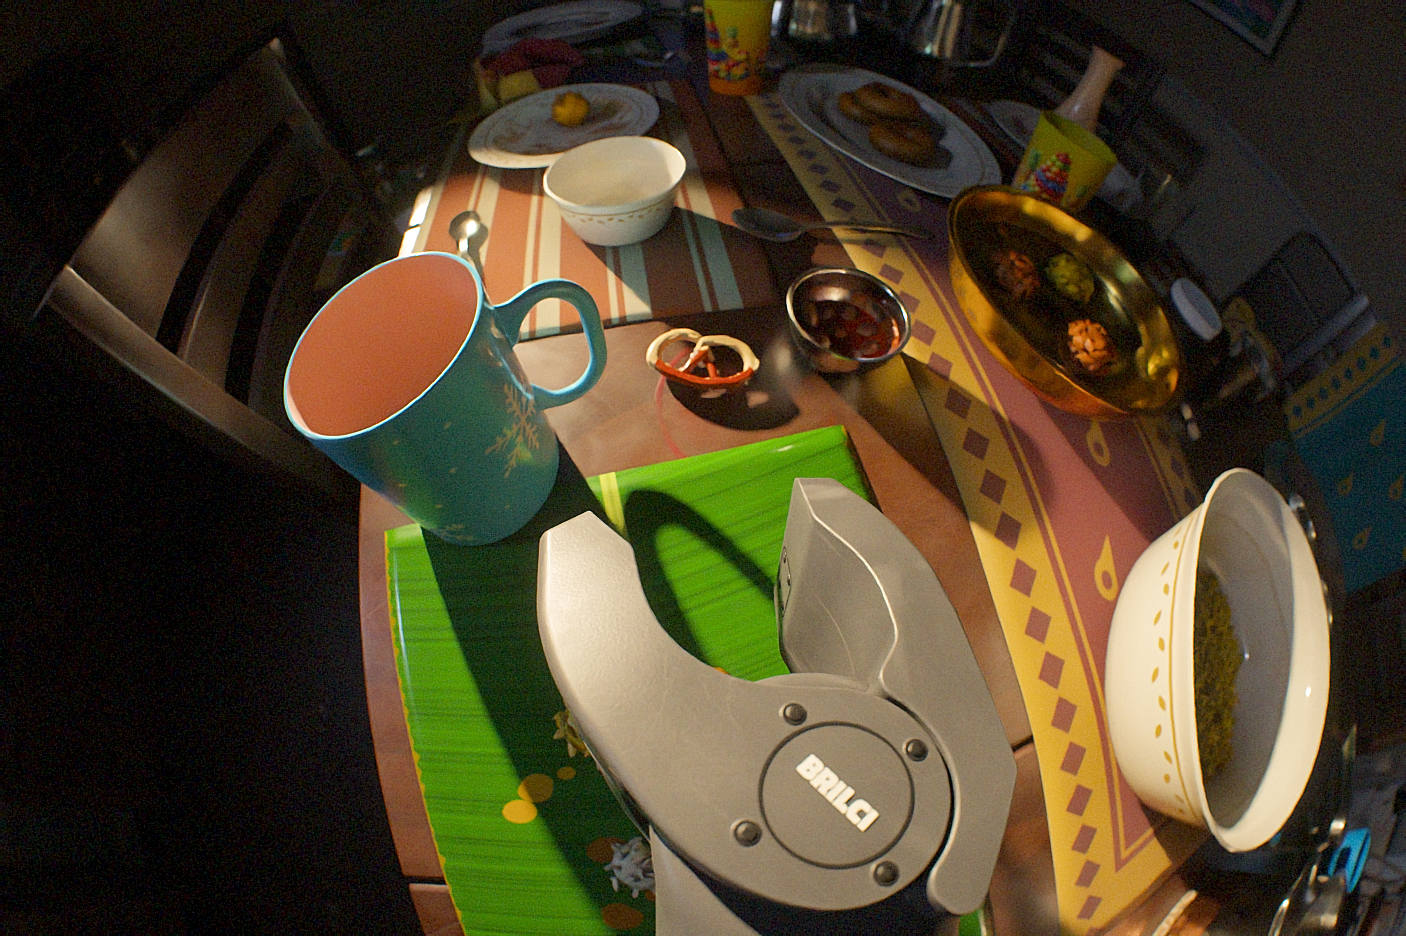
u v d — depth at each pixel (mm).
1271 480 285
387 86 1373
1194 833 166
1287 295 736
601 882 183
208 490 1028
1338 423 272
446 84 1489
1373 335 177
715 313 315
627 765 73
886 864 58
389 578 237
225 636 867
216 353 236
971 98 533
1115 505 269
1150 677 166
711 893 64
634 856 181
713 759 74
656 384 292
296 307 356
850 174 393
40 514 406
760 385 294
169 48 535
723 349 303
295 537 994
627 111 412
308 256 377
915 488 270
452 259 172
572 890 179
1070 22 617
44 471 431
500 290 320
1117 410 228
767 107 447
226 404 233
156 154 143
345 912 628
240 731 773
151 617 806
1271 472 289
